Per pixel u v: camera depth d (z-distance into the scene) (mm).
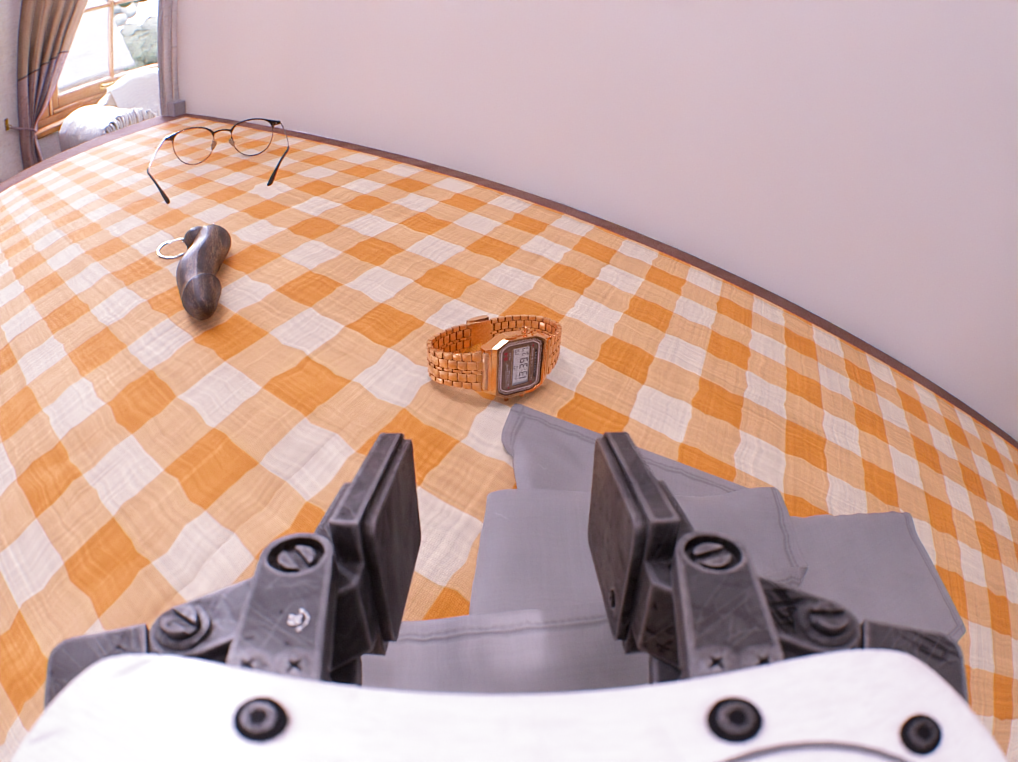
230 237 294
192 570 143
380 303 286
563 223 428
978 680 130
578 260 374
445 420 225
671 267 401
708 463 231
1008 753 81
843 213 340
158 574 137
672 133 380
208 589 140
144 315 238
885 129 279
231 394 210
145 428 184
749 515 193
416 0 399
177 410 196
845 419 282
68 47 923
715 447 241
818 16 255
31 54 784
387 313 280
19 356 191
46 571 118
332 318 268
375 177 451
